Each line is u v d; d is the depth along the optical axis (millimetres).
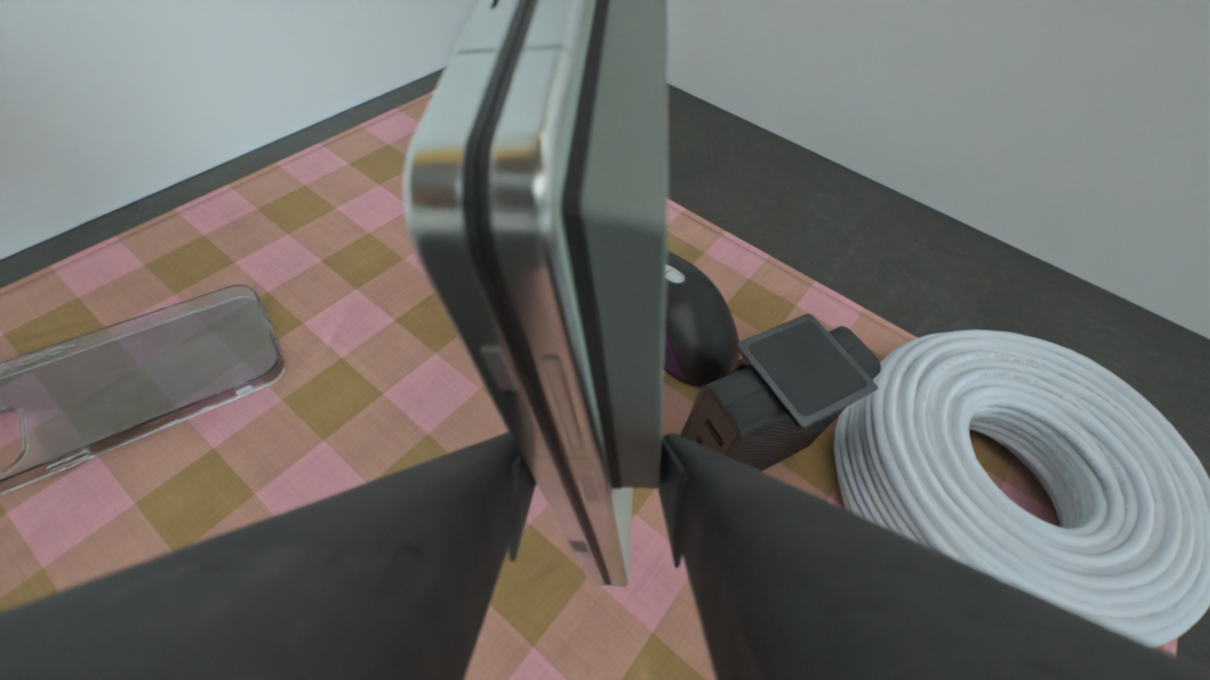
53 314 317
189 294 335
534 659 233
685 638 243
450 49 521
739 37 472
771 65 469
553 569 256
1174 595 218
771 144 496
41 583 234
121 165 362
